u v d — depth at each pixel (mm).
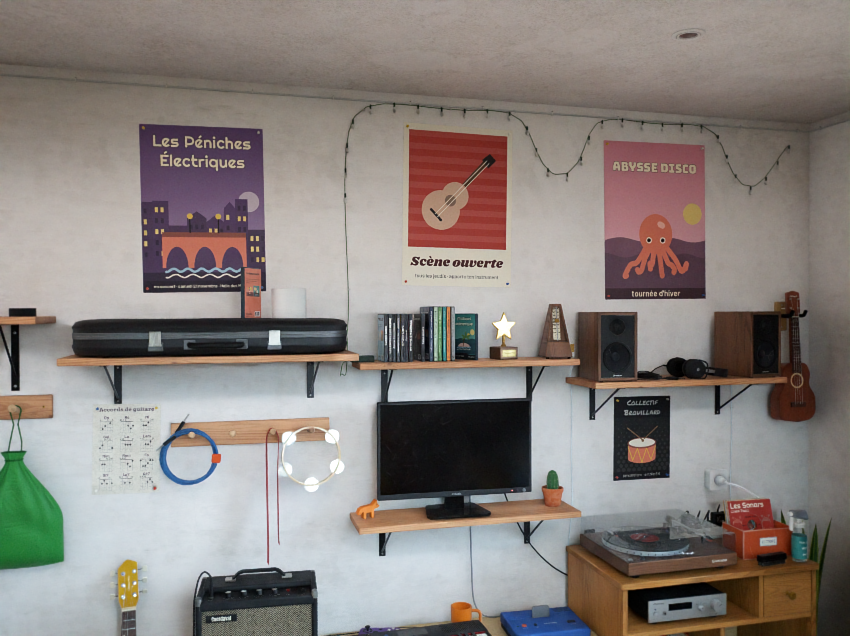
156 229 2500
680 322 3015
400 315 2560
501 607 2830
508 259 2822
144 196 2489
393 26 2072
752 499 2825
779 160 3127
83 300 2446
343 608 2676
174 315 2519
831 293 3052
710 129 3041
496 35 2142
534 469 2859
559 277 2877
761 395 3116
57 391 2429
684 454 3026
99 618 2469
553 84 2605
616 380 2664
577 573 2779
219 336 2231
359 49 2253
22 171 2396
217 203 2549
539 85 2616
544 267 2861
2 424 2389
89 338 2150
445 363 2566
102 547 2469
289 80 2553
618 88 2653
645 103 2845
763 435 3121
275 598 2267
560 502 2741
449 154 2758
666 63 2387
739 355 2849
